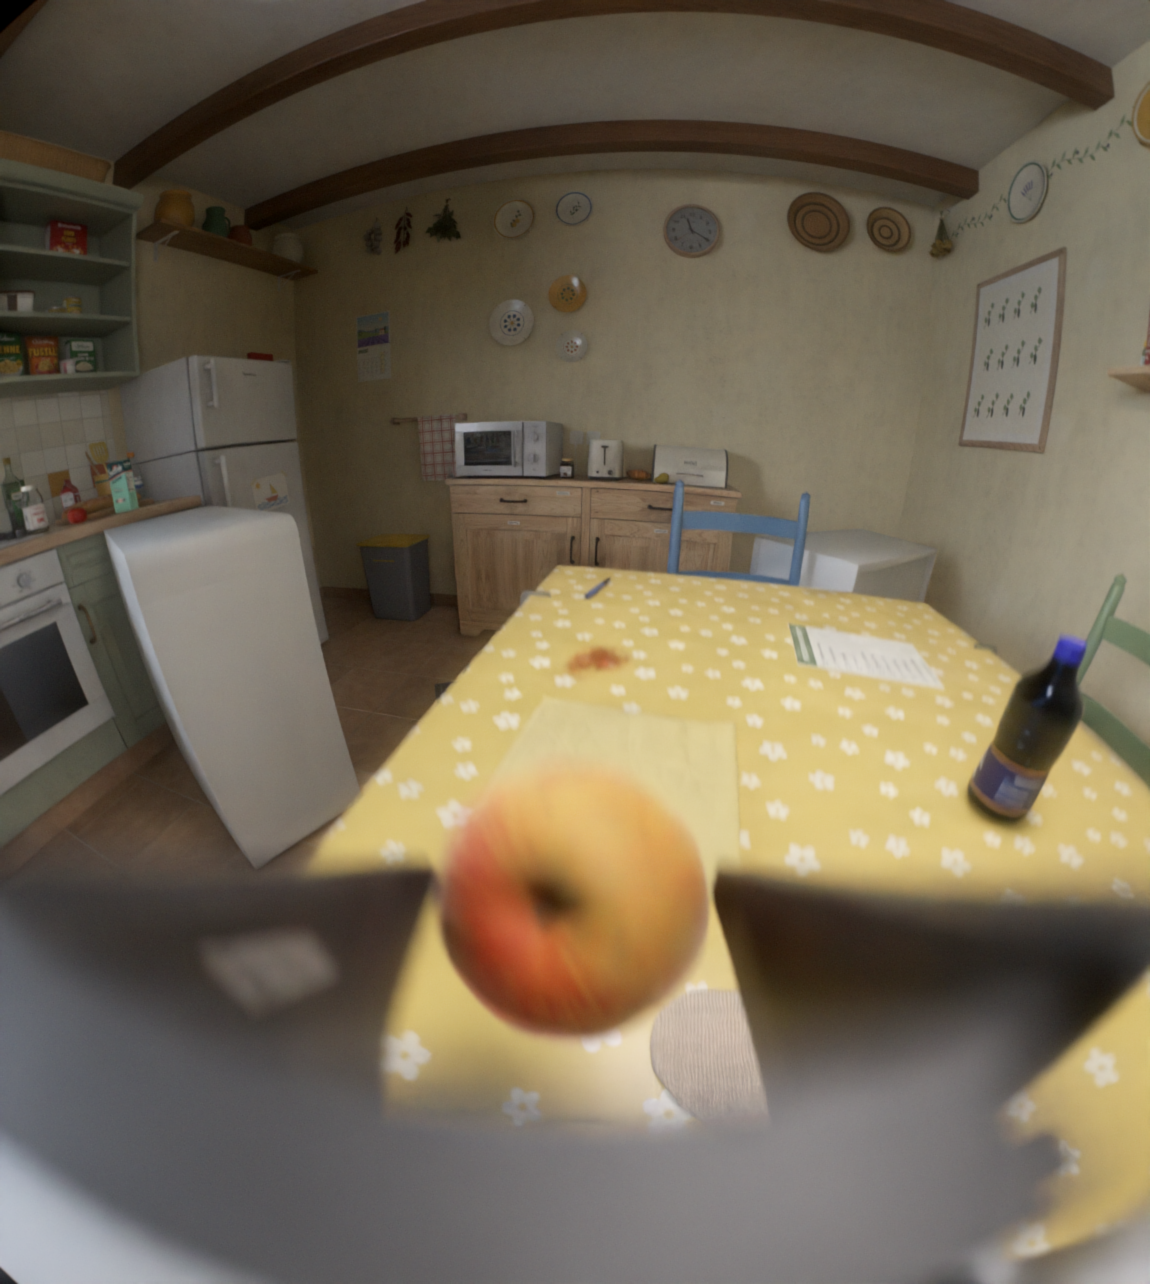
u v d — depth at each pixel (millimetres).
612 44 841
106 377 1071
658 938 79
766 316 1889
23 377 760
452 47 817
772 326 1905
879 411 1974
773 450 2171
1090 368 837
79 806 1017
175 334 1478
